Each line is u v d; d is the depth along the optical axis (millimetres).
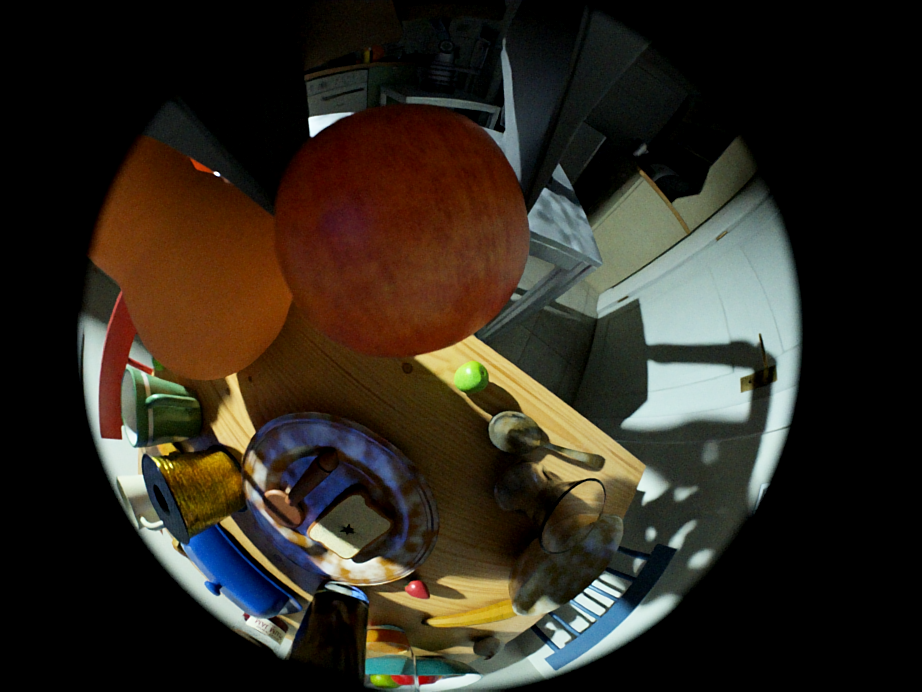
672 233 562
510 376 192
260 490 104
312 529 102
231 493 83
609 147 1104
